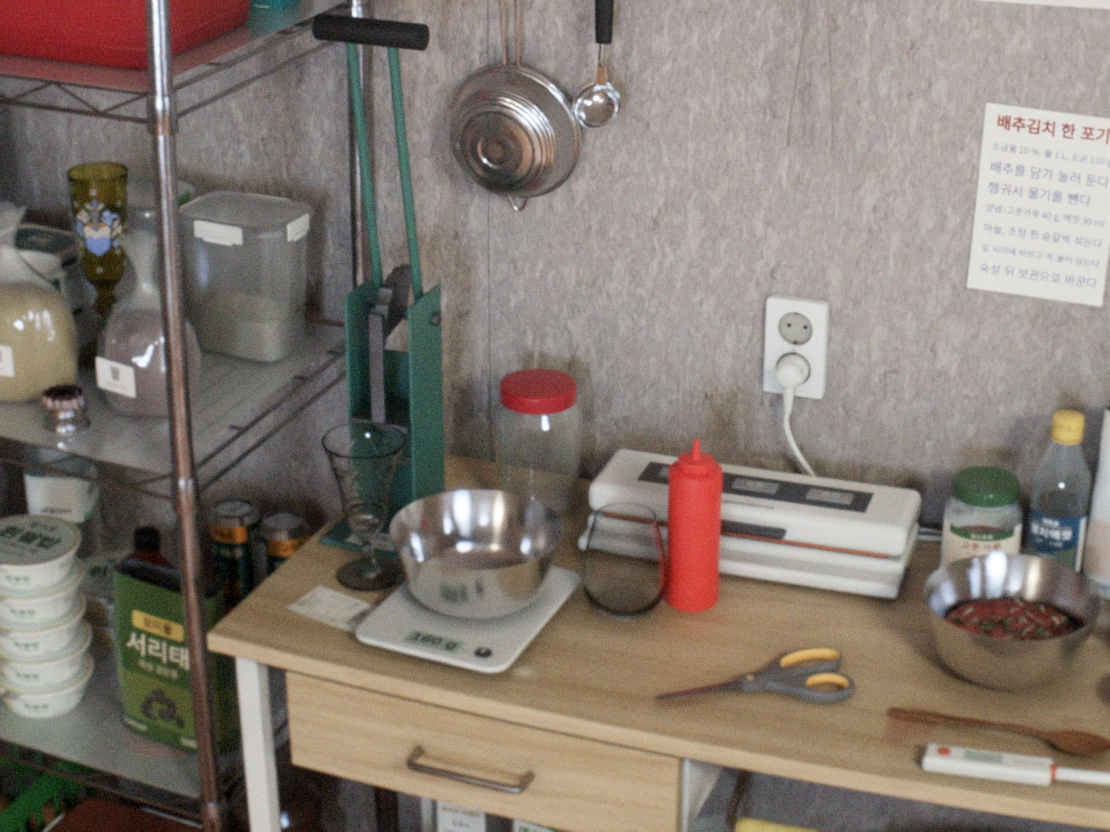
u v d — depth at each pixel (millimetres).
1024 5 2064
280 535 2367
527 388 2206
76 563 2235
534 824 2271
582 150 2262
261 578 2398
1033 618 1923
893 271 2171
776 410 2251
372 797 2568
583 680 1878
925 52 2109
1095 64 2052
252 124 2399
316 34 2040
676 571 2010
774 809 2366
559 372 2254
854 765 1737
